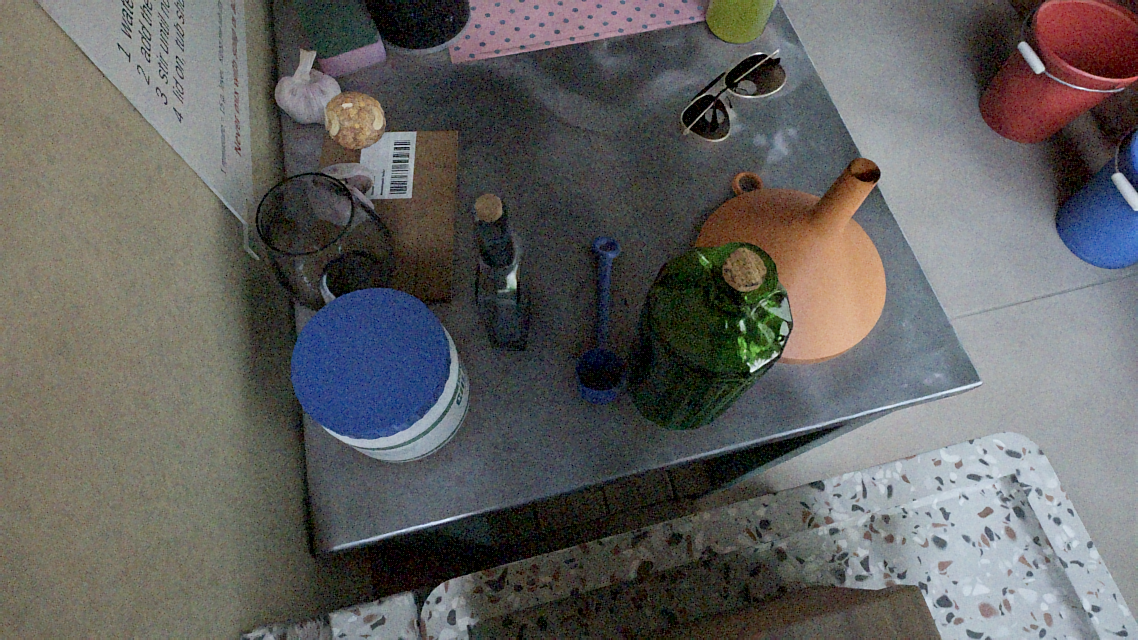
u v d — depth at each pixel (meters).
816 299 0.457
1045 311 1.374
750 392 0.479
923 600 0.315
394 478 0.448
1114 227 1.312
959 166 1.531
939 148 1.552
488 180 0.555
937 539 0.440
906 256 0.531
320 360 0.381
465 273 0.516
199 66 0.420
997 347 1.336
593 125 0.582
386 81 0.599
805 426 0.469
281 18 0.630
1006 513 0.448
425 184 0.546
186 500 0.300
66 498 0.225
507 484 0.448
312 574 0.431
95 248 0.273
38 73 0.260
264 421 0.408
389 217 0.532
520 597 0.400
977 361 1.322
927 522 0.444
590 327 0.499
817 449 1.240
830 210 0.412
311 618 0.364
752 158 0.570
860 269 0.465
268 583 0.364
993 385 1.301
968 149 1.553
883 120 1.585
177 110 0.373
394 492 0.444
